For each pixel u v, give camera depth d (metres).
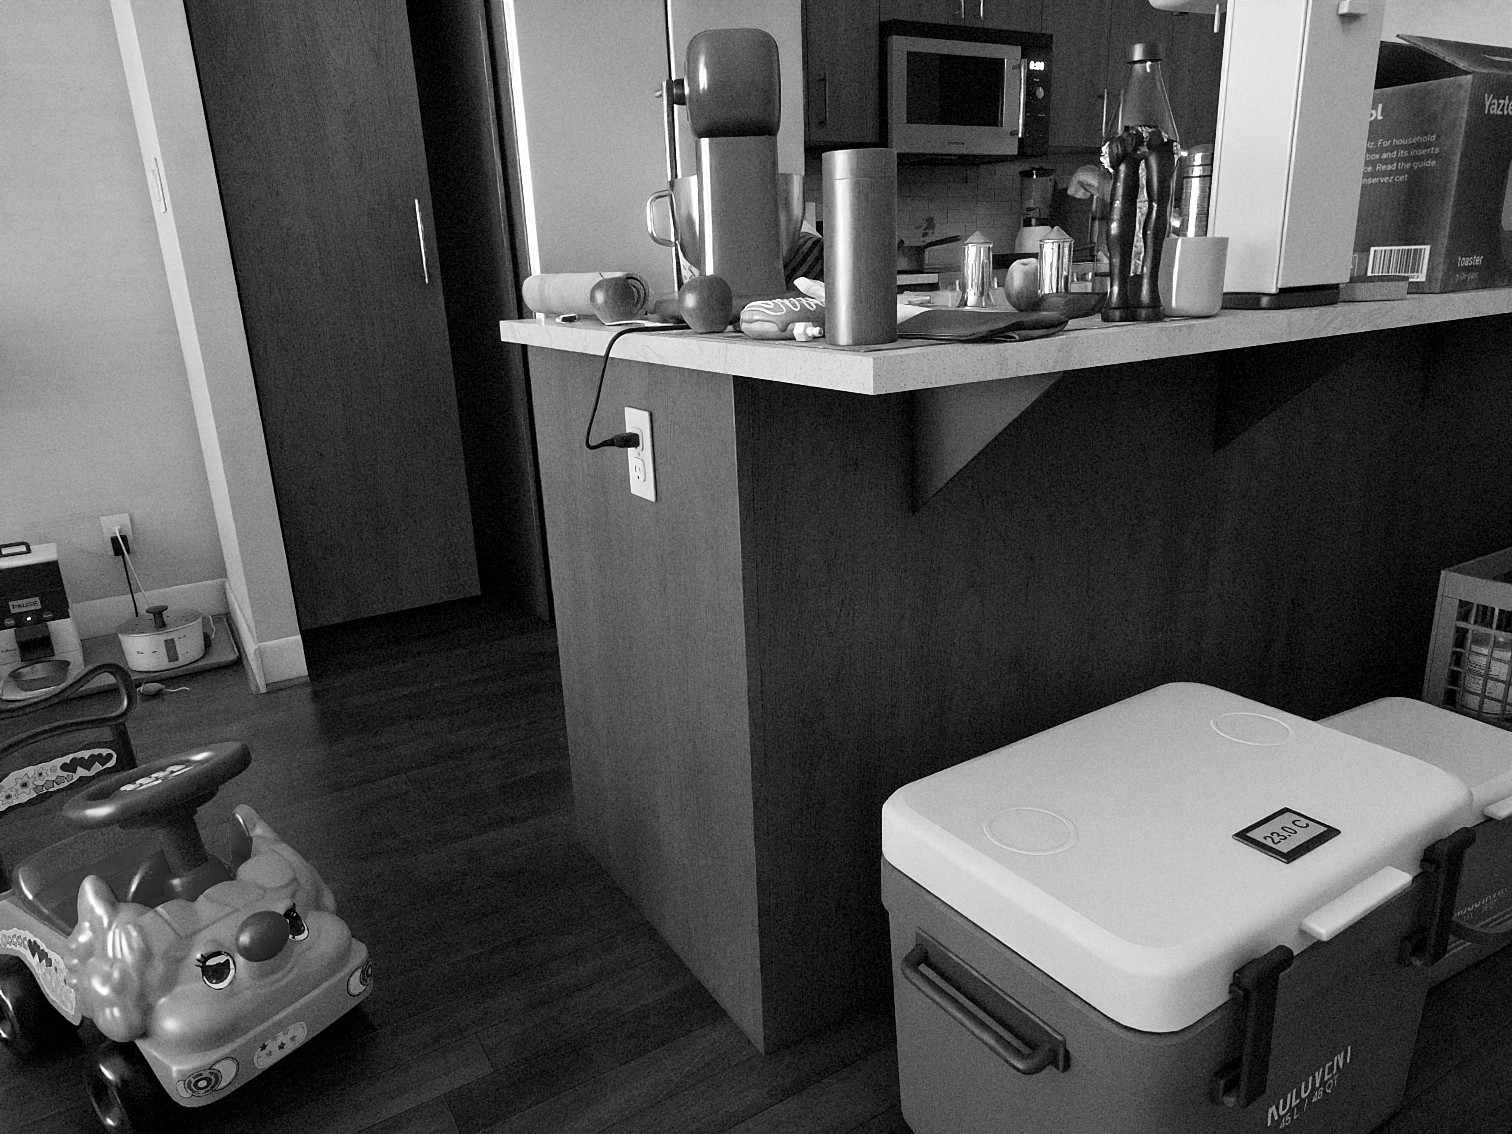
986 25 3.753
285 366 2.533
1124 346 0.984
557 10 2.512
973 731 1.411
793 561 1.185
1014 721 1.451
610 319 1.391
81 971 1.229
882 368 0.839
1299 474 1.683
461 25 2.671
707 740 1.309
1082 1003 0.906
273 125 2.407
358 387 2.632
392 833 1.907
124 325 2.862
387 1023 1.429
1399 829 1.027
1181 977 0.847
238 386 2.419
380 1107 1.287
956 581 1.330
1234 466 1.586
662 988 1.473
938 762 1.388
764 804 1.244
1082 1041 0.909
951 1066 1.102
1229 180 1.176
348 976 1.316
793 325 1.000
